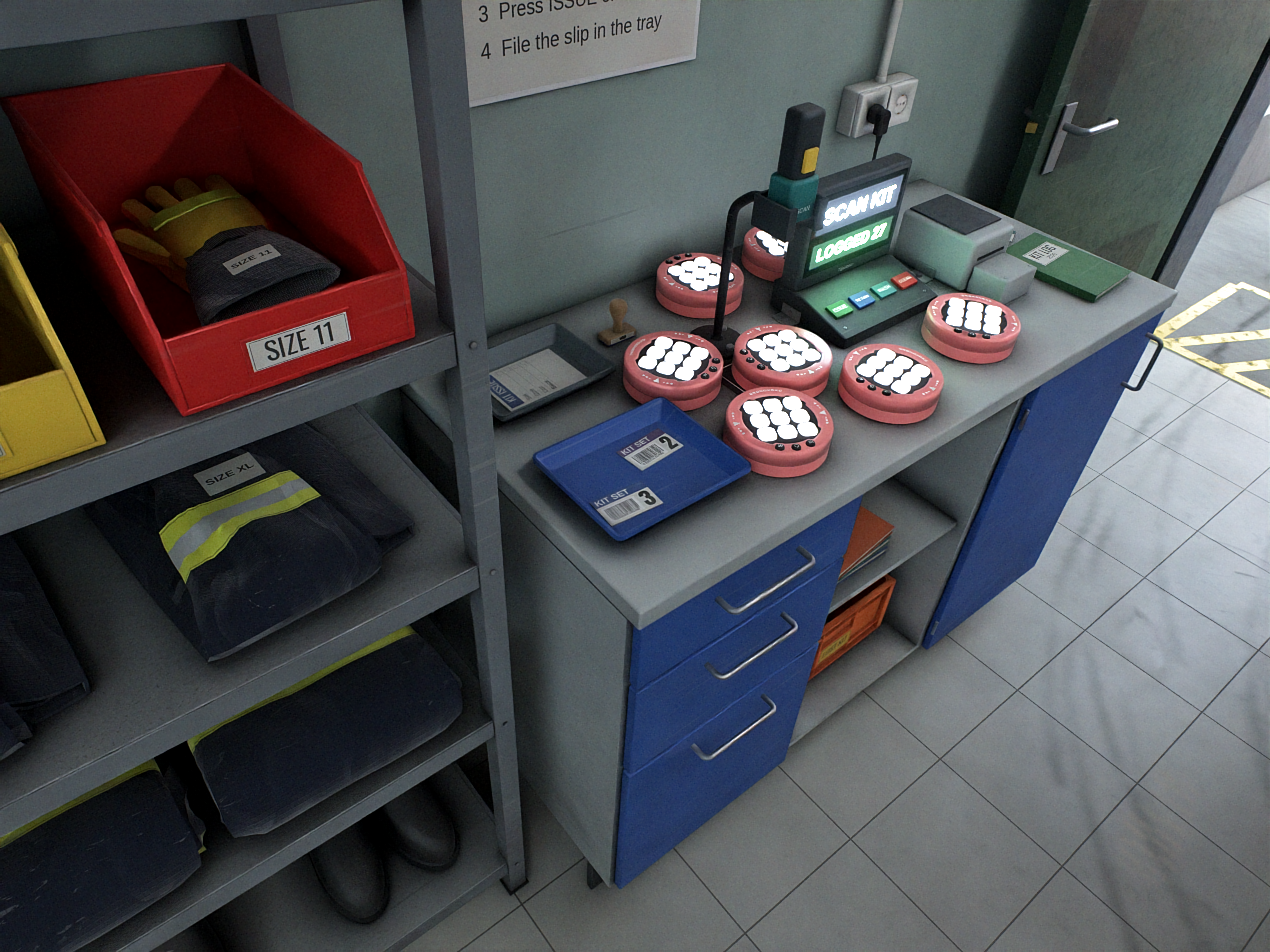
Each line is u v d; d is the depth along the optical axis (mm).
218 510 1069
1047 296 1730
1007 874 1807
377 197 1270
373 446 1273
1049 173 2168
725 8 1481
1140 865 1837
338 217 898
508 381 1427
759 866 1792
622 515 1215
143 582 1065
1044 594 2374
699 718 1423
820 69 1706
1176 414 3005
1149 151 2430
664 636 1186
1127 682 2175
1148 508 2648
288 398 809
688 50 1468
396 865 1637
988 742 2031
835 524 1343
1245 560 2508
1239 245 3968
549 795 1711
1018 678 2167
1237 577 2457
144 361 826
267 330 774
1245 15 2322
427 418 1416
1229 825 1913
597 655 1256
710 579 1166
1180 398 3075
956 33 1912
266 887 1597
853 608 1928
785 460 1275
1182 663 2227
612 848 1547
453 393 954
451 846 1609
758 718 1510
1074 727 2073
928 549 1926
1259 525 2618
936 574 1937
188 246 855
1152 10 2034
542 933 1677
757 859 1802
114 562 1090
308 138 876
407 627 1358
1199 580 2441
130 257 950
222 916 1558
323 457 1195
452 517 1176
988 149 2256
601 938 1676
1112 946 1715
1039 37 2124
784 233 1266
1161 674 2199
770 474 1296
